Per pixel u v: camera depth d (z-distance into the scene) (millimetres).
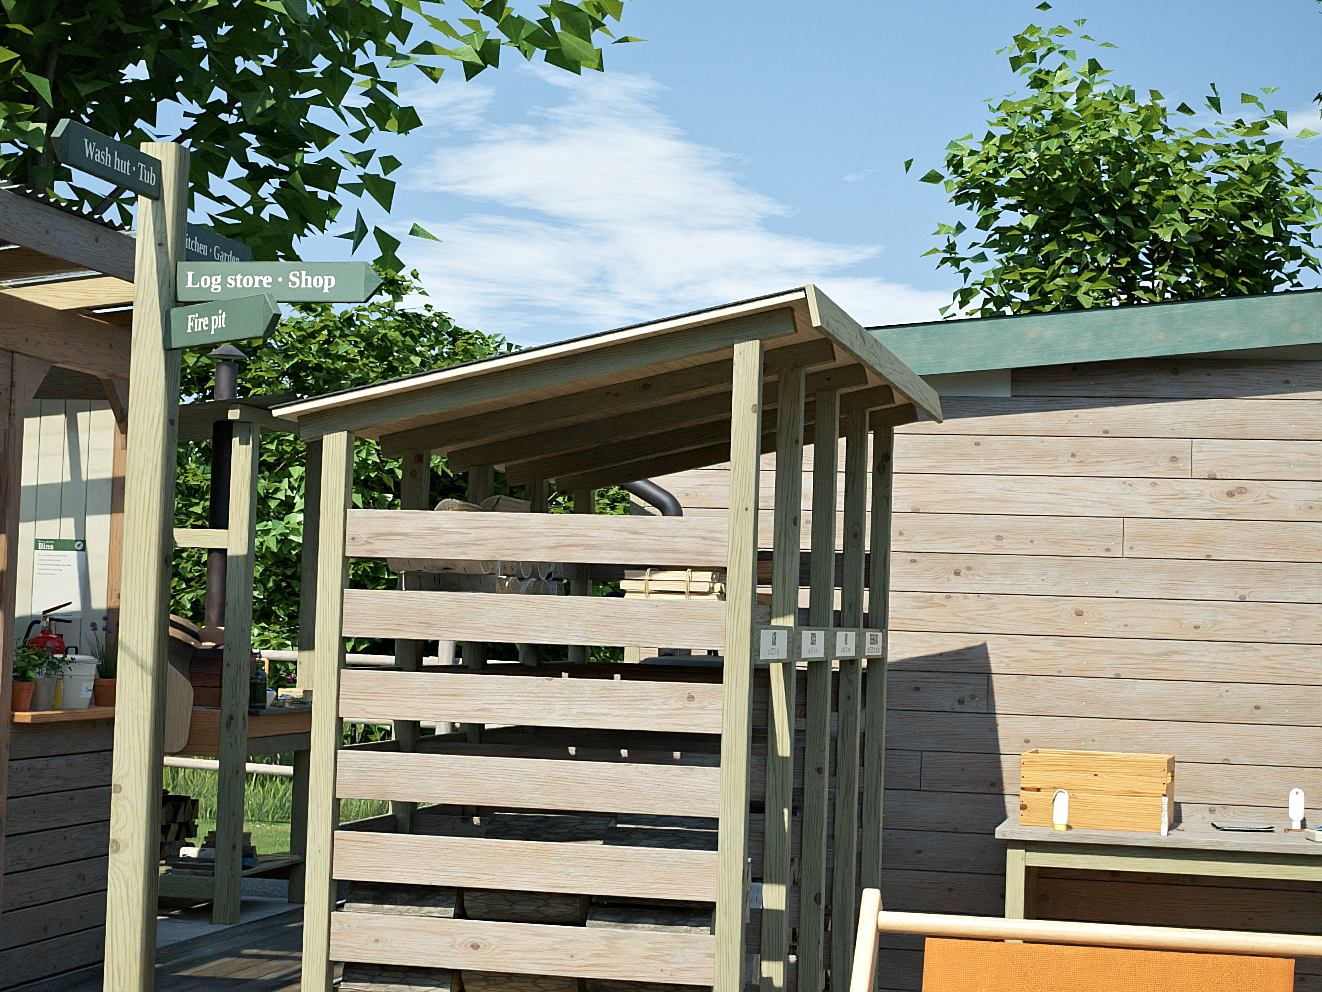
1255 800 7061
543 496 6302
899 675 7310
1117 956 2948
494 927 4768
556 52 34791
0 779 8242
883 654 6549
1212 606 7119
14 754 8343
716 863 4679
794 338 5110
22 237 7397
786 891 5131
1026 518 7253
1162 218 43224
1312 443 7083
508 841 4772
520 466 6322
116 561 9206
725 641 4684
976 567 7276
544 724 4769
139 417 5108
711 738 6182
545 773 4763
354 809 16019
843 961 6060
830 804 6106
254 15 31231
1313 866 6507
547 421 5299
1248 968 2912
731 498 4697
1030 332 7161
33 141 28724
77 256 7755
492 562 4999
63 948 8730
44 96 28123
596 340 4722
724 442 6703
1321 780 7023
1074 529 7220
